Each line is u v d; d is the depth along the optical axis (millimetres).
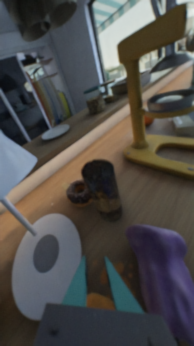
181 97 308
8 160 141
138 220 280
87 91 613
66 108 4151
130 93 382
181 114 292
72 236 290
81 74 3015
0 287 272
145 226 192
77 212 356
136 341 70
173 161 355
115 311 86
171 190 308
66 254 264
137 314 83
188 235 229
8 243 356
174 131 491
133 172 402
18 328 211
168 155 406
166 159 371
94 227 303
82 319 83
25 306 220
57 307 92
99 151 584
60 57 3276
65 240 289
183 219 251
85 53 2611
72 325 80
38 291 230
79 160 584
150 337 69
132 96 381
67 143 499
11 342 201
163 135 504
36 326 206
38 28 1562
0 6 1934
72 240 283
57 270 246
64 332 77
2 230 405
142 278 180
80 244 269
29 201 474
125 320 80
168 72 898
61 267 248
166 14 236
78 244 271
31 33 1575
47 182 533
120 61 345
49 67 3784
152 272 166
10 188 120
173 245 174
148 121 581
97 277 227
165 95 362
